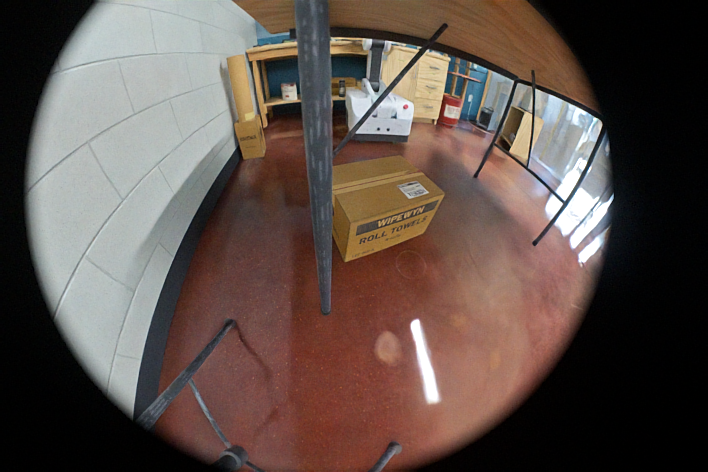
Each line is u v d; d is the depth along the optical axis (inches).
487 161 47.64
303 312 19.55
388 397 10.50
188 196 26.80
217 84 35.73
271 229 30.46
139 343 9.89
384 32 19.48
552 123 85.16
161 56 16.24
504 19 4.75
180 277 21.31
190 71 24.45
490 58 17.21
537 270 16.52
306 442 6.93
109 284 9.25
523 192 33.60
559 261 15.35
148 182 17.57
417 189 22.68
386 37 20.00
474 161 47.33
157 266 17.27
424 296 19.52
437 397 9.01
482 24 7.29
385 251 25.94
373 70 51.42
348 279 22.91
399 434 6.60
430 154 50.32
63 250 4.99
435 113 71.06
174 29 16.76
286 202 35.78
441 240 26.22
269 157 51.30
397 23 14.58
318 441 7.04
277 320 18.67
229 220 32.29
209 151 34.48
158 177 19.57
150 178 17.96
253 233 29.81
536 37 4.08
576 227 18.79
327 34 4.06
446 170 43.03
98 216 9.61
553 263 15.80
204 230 30.27
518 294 15.12
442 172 42.27
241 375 12.80
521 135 48.47
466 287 19.02
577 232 17.58
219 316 18.40
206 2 22.12
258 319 18.64
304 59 4.44
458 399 7.87
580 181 10.06
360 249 23.78
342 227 22.22
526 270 17.49
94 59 6.13
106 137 10.45
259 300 20.70
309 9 3.41
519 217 26.99
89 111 7.62
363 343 16.04
